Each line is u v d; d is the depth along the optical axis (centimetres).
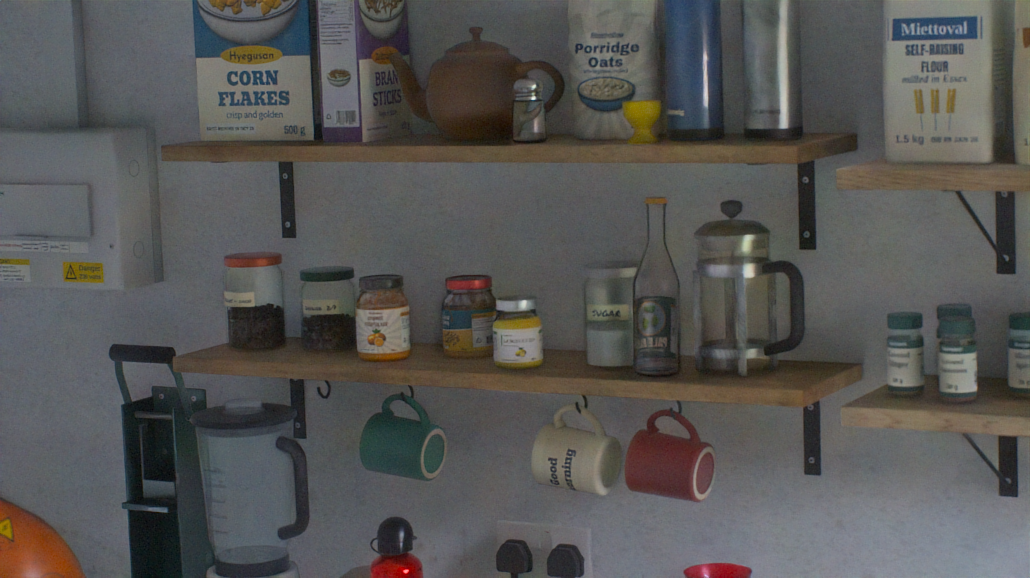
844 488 305.5
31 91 361.3
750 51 288.4
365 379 314.3
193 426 350.3
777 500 310.3
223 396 351.5
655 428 303.0
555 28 316.8
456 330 316.7
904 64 276.2
